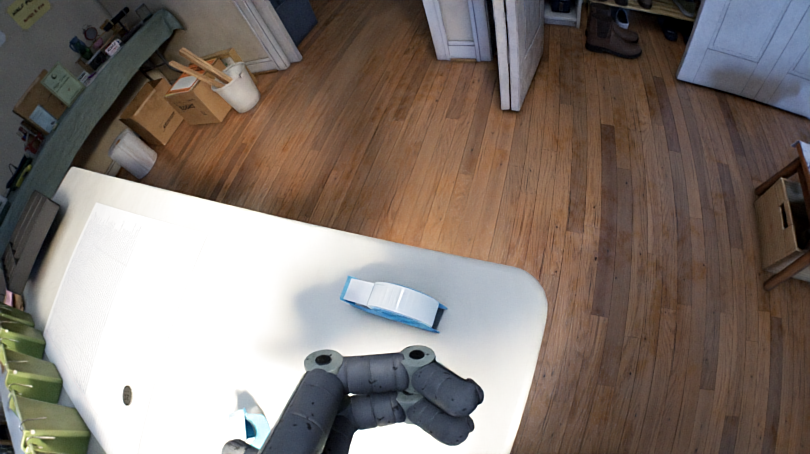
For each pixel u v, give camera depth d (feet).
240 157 5.092
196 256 0.981
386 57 5.282
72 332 1.038
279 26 5.230
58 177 3.791
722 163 2.846
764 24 2.085
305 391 0.323
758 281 2.170
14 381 0.675
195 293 0.913
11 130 3.788
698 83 3.363
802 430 1.336
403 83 4.805
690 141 3.107
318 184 4.277
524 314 0.651
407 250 0.794
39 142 3.816
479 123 4.049
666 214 2.850
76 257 1.304
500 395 0.588
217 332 0.826
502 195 3.501
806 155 1.648
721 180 2.770
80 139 4.076
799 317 1.810
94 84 4.063
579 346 2.589
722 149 2.916
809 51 1.898
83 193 1.656
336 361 0.384
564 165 3.460
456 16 4.070
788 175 1.980
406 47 5.288
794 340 1.749
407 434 0.595
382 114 4.583
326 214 4.009
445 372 0.361
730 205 2.616
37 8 3.491
